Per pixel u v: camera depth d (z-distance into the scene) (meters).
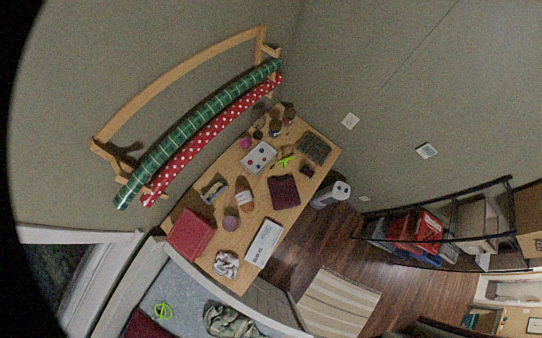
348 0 0.470
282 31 0.599
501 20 0.231
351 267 1.516
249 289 0.821
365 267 1.558
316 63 0.764
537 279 1.123
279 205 0.812
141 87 0.240
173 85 0.334
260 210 0.817
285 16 0.534
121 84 0.184
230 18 0.346
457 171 0.733
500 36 0.266
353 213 1.786
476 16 0.279
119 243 0.333
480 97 0.445
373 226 1.538
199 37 0.309
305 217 1.600
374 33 0.525
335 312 1.239
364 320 1.257
